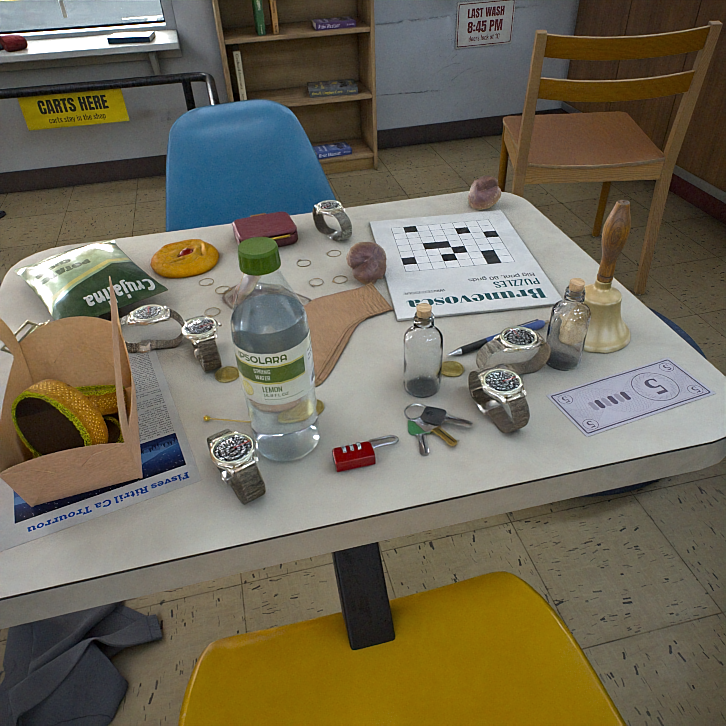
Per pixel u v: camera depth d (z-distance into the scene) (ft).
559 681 2.291
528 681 2.303
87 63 9.201
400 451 1.946
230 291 2.740
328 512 1.771
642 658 3.853
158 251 2.949
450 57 10.404
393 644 2.422
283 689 2.303
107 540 1.726
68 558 1.686
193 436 2.034
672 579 4.262
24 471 1.646
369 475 1.874
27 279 2.698
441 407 2.098
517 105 11.166
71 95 8.659
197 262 2.857
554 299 2.564
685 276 7.308
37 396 1.686
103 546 1.711
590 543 4.506
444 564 4.413
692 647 3.897
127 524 1.766
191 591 4.324
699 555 4.401
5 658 4.002
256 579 4.376
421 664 2.370
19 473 1.648
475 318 2.505
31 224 9.101
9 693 3.742
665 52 5.487
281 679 2.327
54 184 10.123
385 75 10.328
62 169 10.018
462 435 1.991
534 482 1.842
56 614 1.687
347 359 2.325
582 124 7.033
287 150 4.300
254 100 4.179
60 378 2.169
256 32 9.013
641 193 9.152
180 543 1.709
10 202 9.755
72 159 9.976
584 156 6.429
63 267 2.623
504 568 4.371
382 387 2.191
